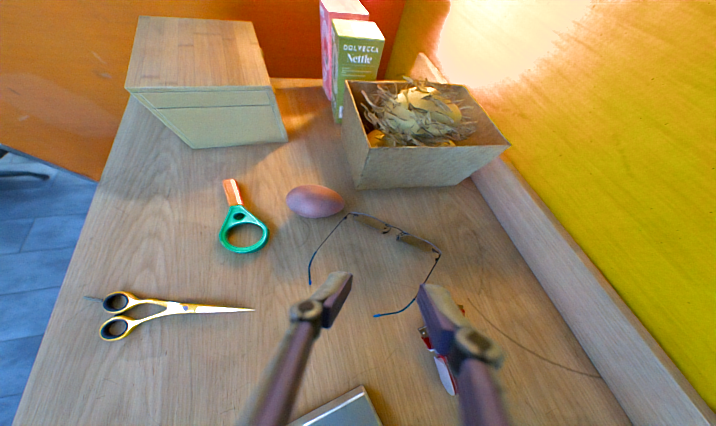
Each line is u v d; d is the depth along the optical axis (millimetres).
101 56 410
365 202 269
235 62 224
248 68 222
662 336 168
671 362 162
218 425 155
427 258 241
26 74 420
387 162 210
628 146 164
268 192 258
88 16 351
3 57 387
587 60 176
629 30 152
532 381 194
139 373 163
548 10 194
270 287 205
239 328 186
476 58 278
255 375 171
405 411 172
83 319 175
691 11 128
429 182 279
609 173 178
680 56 135
